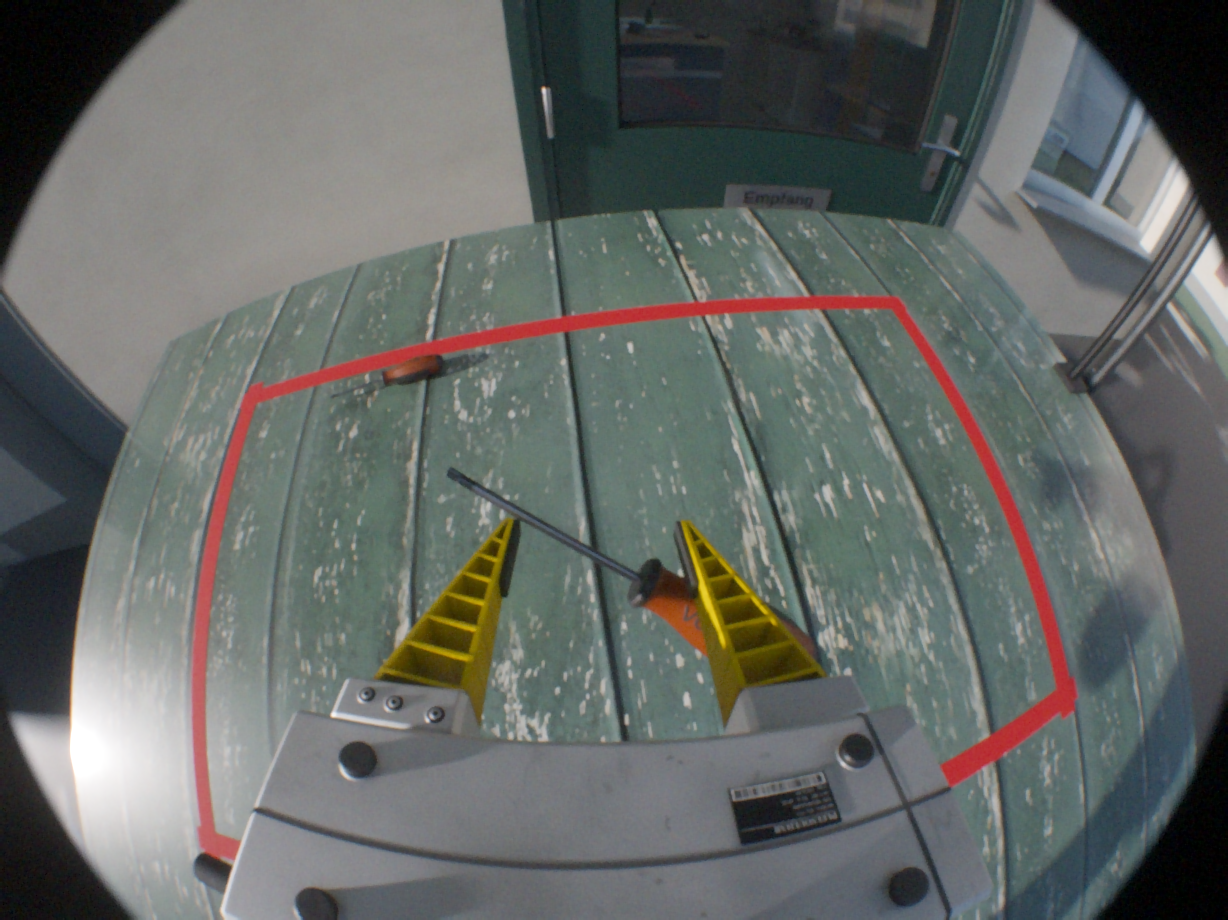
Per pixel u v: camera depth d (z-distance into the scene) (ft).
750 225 2.051
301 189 1.940
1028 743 0.861
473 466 1.391
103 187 1.104
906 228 2.156
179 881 0.613
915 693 1.004
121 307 1.915
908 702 0.995
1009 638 1.039
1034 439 1.397
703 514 1.293
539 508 1.316
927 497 1.292
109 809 0.660
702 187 2.578
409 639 0.303
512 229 2.070
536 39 1.552
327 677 1.070
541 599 1.187
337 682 1.065
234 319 1.943
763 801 0.165
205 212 1.744
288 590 1.194
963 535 1.220
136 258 1.693
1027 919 0.518
